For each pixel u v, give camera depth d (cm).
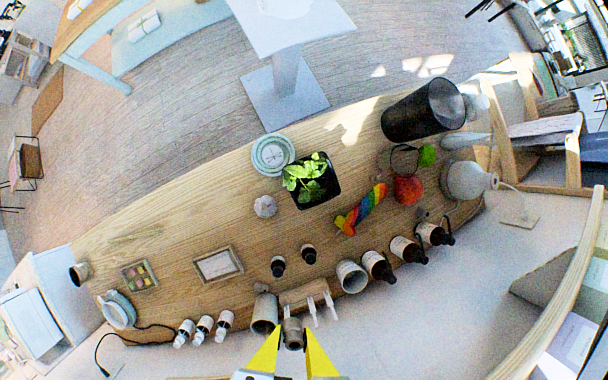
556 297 5.7
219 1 97.2
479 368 13.4
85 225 123.1
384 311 37.7
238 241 47.6
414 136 38.3
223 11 98.1
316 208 48.0
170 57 119.2
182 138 124.2
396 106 39.3
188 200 46.4
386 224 49.1
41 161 114.5
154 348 46.7
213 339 48.1
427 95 27.8
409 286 41.2
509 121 66.3
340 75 126.4
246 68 123.2
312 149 47.1
